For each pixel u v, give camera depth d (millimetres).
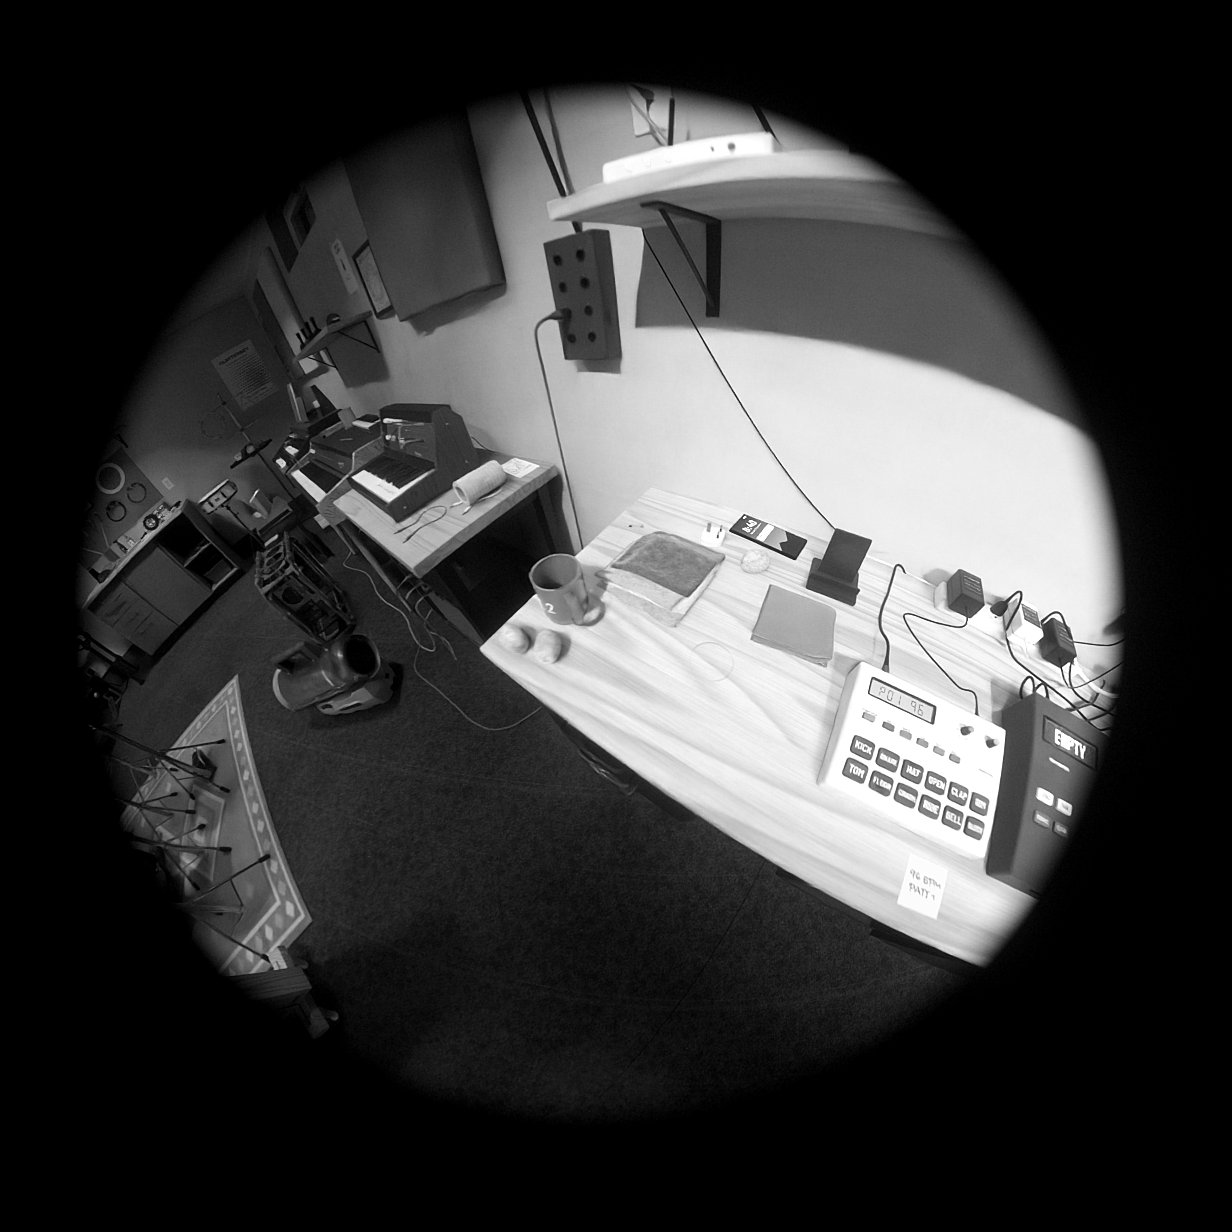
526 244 486
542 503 986
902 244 210
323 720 1300
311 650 1052
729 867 815
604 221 304
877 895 237
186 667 1695
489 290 618
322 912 777
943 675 371
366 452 1140
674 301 448
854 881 253
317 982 612
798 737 366
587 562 619
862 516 509
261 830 958
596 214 267
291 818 1003
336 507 1056
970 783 249
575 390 716
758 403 498
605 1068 491
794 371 423
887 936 494
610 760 712
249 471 2372
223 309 1486
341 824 992
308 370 1637
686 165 168
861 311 303
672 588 508
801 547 562
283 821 994
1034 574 329
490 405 941
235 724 1318
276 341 1665
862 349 338
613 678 456
